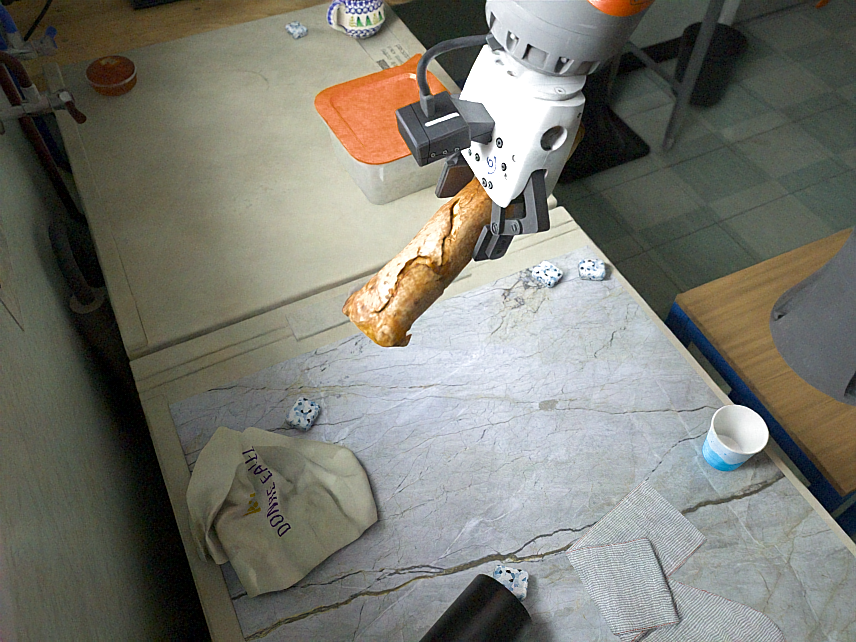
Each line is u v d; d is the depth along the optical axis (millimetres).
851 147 2717
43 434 642
